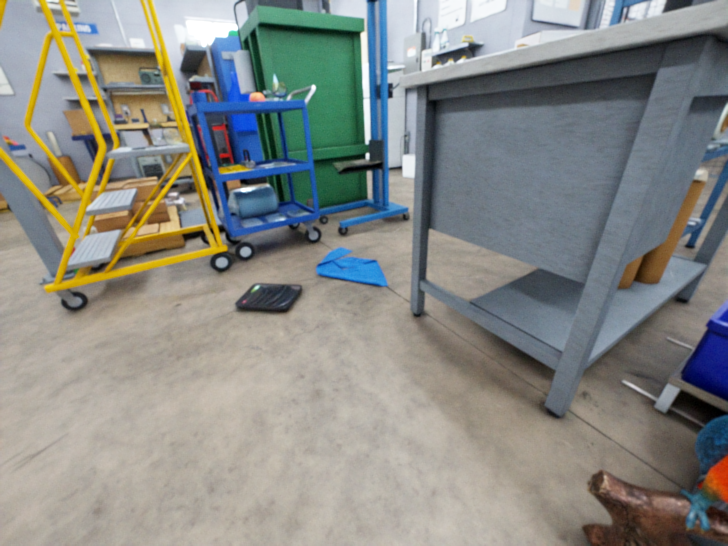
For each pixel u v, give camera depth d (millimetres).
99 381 1061
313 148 2578
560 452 751
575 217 685
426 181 1026
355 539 619
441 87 854
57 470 784
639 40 464
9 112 4483
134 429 880
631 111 555
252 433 846
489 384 951
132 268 1558
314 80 2383
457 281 1547
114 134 1751
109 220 2229
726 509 528
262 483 726
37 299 1638
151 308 1484
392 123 4726
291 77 2290
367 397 933
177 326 1334
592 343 710
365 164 2232
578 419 827
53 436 875
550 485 686
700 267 1160
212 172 1741
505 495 674
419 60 4156
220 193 1681
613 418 824
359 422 858
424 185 1028
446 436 805
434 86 874
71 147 4960
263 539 628
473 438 796
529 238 794
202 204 2125
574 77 584
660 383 917
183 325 1338
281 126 2168
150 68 3604
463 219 967
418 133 970
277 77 2241
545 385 935
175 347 1204
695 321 1162
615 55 526
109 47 3310
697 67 452
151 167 3831
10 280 1885
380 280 1596
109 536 648
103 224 2219
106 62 3538
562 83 604
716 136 1410
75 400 990
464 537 611
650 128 509
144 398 981
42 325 1404
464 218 962
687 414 815
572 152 654
